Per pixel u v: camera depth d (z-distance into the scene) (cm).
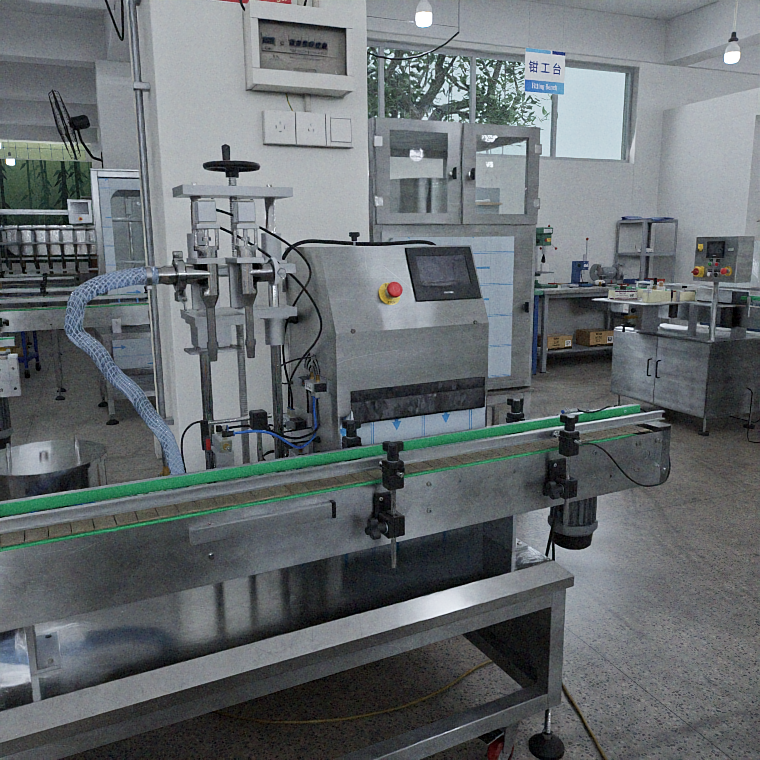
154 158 195.8
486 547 175.7
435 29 648.8
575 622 237.0
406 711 192.9
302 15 180.7
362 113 200.6
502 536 176.0
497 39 674.5
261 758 175.8
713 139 712.9
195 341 145.3
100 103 723.5
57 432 486.3
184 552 134.3
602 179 755.6
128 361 617.5
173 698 125.4
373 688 203.0
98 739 121.6
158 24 176.3
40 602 123.7
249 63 180.5
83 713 119.0
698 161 732.5
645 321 495.1
